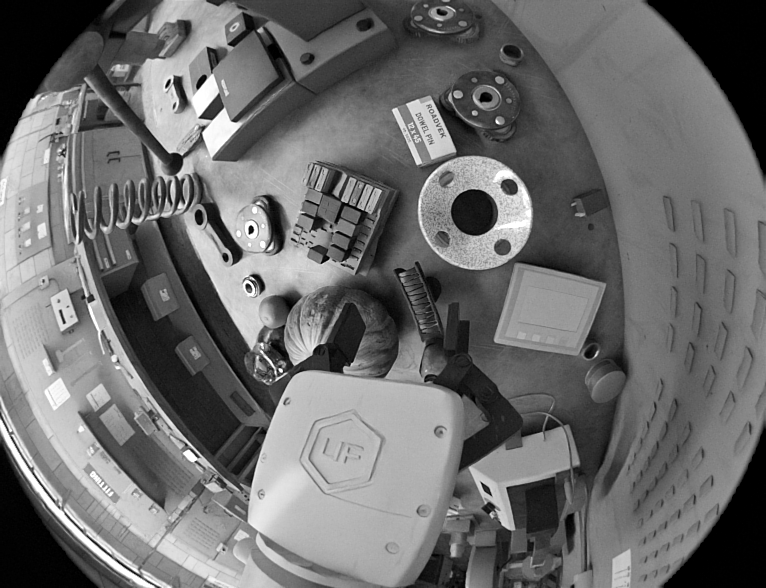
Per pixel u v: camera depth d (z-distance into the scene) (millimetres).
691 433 85
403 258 348
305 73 217
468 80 206
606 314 284
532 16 110
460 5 146
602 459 386
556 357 337
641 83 59
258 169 350
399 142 284
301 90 248
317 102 283
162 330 1792
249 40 186
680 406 121
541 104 206
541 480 307
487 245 246
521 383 373
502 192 220
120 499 723
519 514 372
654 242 157
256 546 73
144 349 1567
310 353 323
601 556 197
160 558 639
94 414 900
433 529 67
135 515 752
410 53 221
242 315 493
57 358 707
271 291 441
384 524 70
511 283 280
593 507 385
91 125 691
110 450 896
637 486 181
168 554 743
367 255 334
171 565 670
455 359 134
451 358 139
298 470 93
